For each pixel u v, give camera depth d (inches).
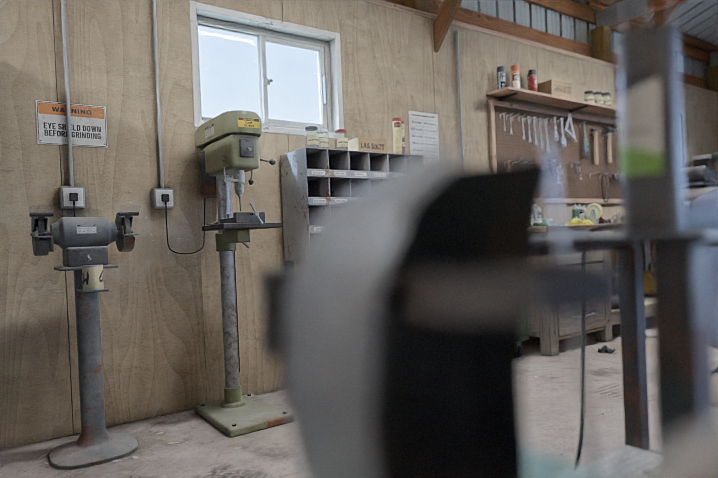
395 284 14.37
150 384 109.70
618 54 30.31
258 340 123.39
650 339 165.39
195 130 115.85
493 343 20.61
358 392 13.91
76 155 102.67
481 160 166.88
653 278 27.76
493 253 20.26
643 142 28.96
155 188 109.20
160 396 110.79
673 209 28.68
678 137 28.84
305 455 16.05
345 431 14.22
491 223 19.96
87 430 90.79
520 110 176.39
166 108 112.43
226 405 108.93
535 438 90.22
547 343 148.94
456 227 20.62
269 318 19.13
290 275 19.61
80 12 103.46
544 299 12.63
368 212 13.99
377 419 21.49
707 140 256.74
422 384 21.83
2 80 96.11
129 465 86.18
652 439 87.68
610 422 96.16
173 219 112.88
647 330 179.93
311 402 15.14
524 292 12.60
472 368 21.15
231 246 109.62
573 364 138.71
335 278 14.39
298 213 120.24
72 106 102.26
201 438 96.88
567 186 190.46
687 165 231.03
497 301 12.84
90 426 90.94
